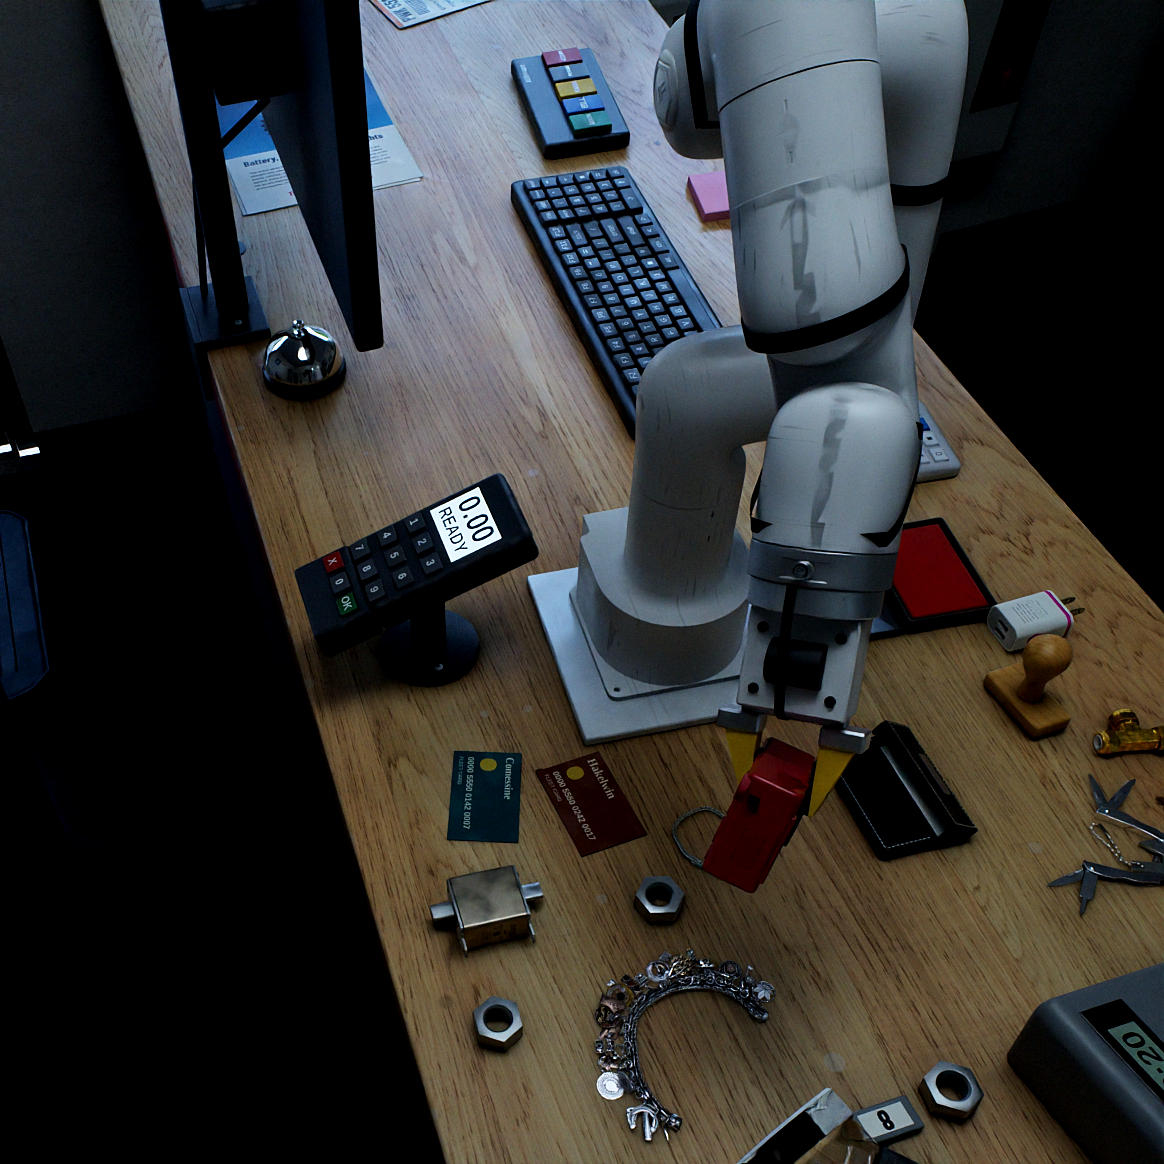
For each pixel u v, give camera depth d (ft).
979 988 3.128
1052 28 8.871
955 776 3.487
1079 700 3.615
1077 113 9.376
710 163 5.293
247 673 8.004
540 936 3.262
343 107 3.508
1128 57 9.179
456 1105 3.014
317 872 7.117
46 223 8.032
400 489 4.275
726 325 4.684
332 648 3.548
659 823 3.444
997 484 4.127
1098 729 3.554
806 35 2.330
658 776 3.534
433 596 3.500
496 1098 3.019
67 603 8.439
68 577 8.580
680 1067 3.042
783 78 2.351
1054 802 3.425
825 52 2.333
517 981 3.191
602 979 3.184
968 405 4.352
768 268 2.411
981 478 4.147
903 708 3.629
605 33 5.943
